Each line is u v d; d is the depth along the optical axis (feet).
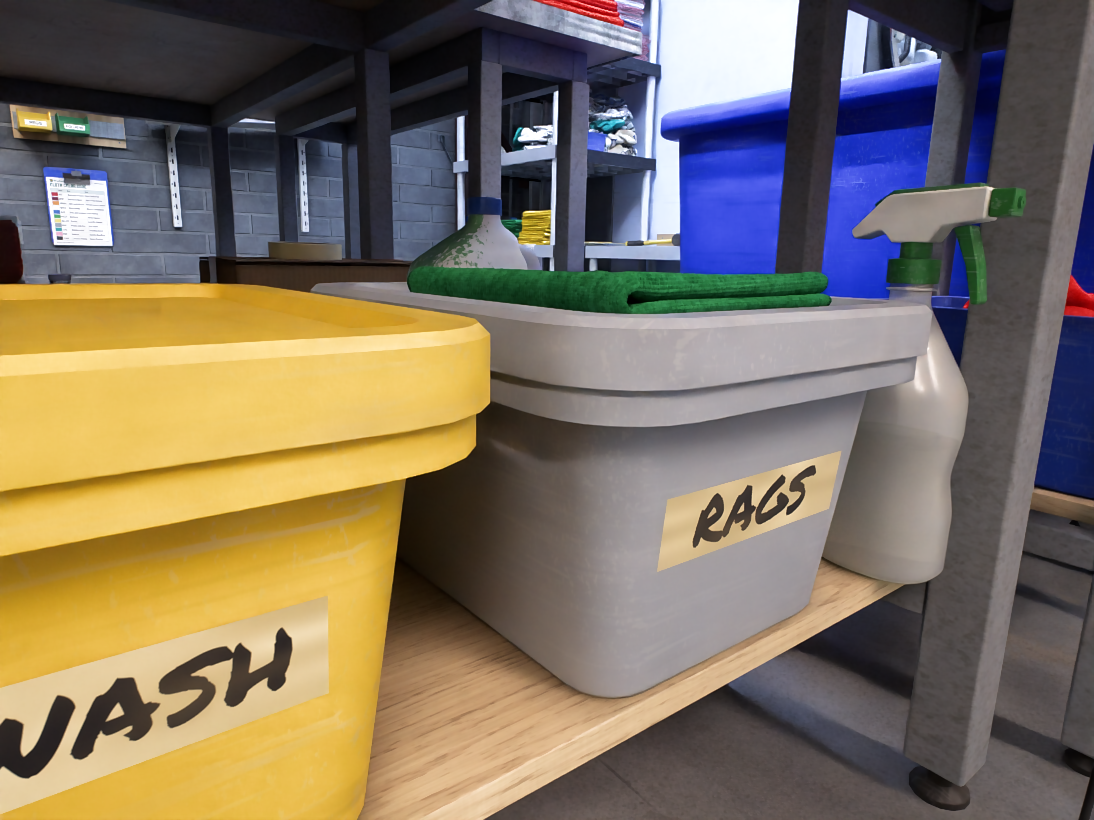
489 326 1.065
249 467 0.621
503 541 1.329
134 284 1.482
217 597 0.711
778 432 1.280
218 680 0.735
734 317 1.001
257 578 0.732
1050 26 1.557
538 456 1.174
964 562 1.828
